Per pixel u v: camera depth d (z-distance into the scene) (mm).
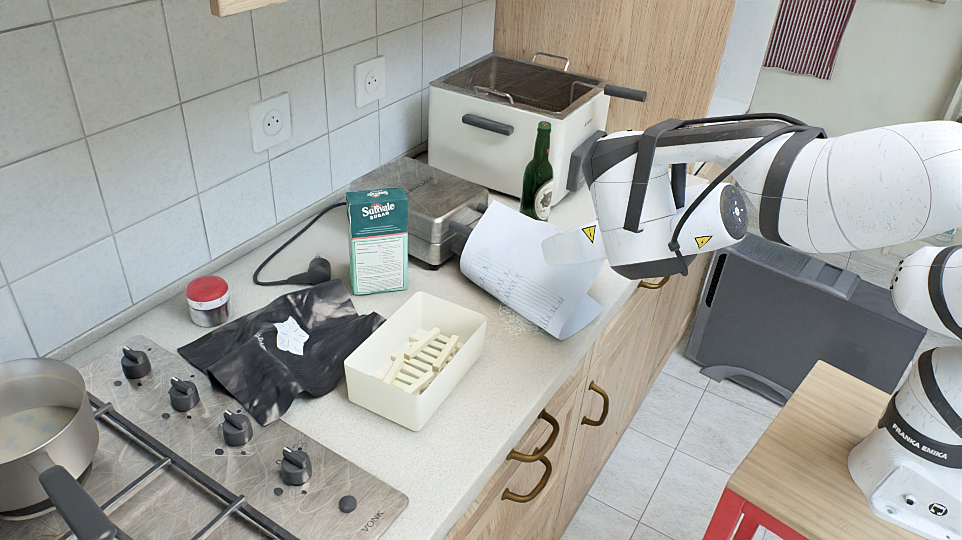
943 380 881
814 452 1065
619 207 803
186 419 877
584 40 1561
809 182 618
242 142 1110
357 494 801
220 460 828
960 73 2688
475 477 839
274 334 973
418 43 1427
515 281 1097
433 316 1040
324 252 1221
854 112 3077
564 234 959
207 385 929
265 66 1095
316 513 776
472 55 1627
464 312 1006
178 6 925
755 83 1955
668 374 2330
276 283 1130
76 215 904
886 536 943
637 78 1535
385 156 1468
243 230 1182
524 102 1572
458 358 931
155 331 1021
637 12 1466
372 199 1034
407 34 1384
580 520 1834
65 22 804
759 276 2074
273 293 1115
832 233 616
